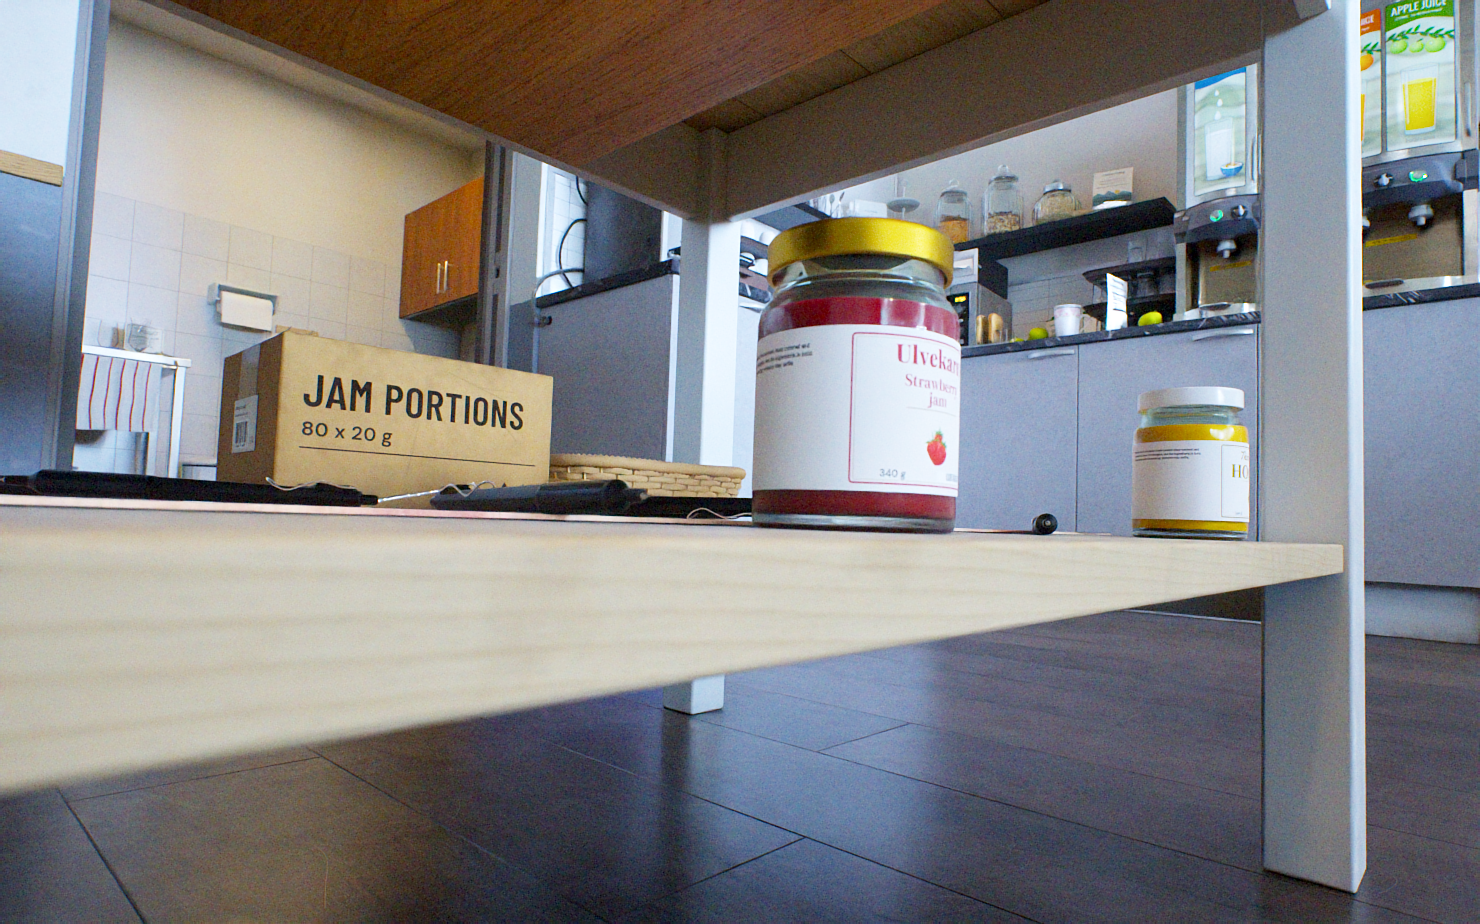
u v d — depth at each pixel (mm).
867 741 921
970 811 705
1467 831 698
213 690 70
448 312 5034
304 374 561
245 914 485
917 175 3819
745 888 542
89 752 64
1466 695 1329
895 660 1481
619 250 2384
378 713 80
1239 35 670
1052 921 511
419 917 489
